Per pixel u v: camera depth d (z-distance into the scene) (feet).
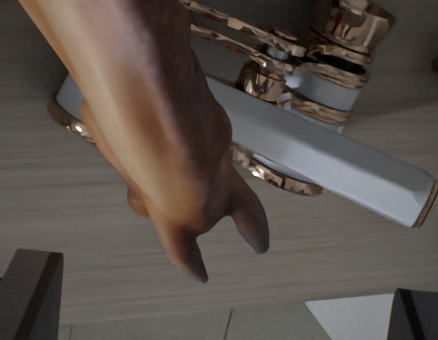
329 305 3.273
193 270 0.738
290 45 1.150
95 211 1.317
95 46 0.661
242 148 1.184
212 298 1.447
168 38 0.654
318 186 1.282
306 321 5.528
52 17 0.674
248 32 1.152
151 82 0.658
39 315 0.575
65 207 1.299
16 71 1.195
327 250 1.479
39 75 1.207
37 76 1.207
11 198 1.268
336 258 1.492
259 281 1.462
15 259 0.625
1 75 1.192
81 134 1.150
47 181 1.274
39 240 1.308
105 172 1.296
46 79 1.212
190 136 0.671
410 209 1.082
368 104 1.387
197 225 0.728
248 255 1.434
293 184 1.265
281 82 1.170
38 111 1.227
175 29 0.654
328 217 1.452
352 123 1.392
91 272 1.357
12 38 1.176
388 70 1.373
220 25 1.258
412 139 1.440
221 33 1.167
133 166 0.697
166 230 0.730
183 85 0.662
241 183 0.734
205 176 0.689
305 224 1.444
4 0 1.153
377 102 1.391
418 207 1.080
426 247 1.542
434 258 1.558
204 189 0.696
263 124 1.079
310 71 1.244
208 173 0.688
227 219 1.394
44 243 1.313
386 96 1.391
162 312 1.428
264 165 1.268
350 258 1.501
